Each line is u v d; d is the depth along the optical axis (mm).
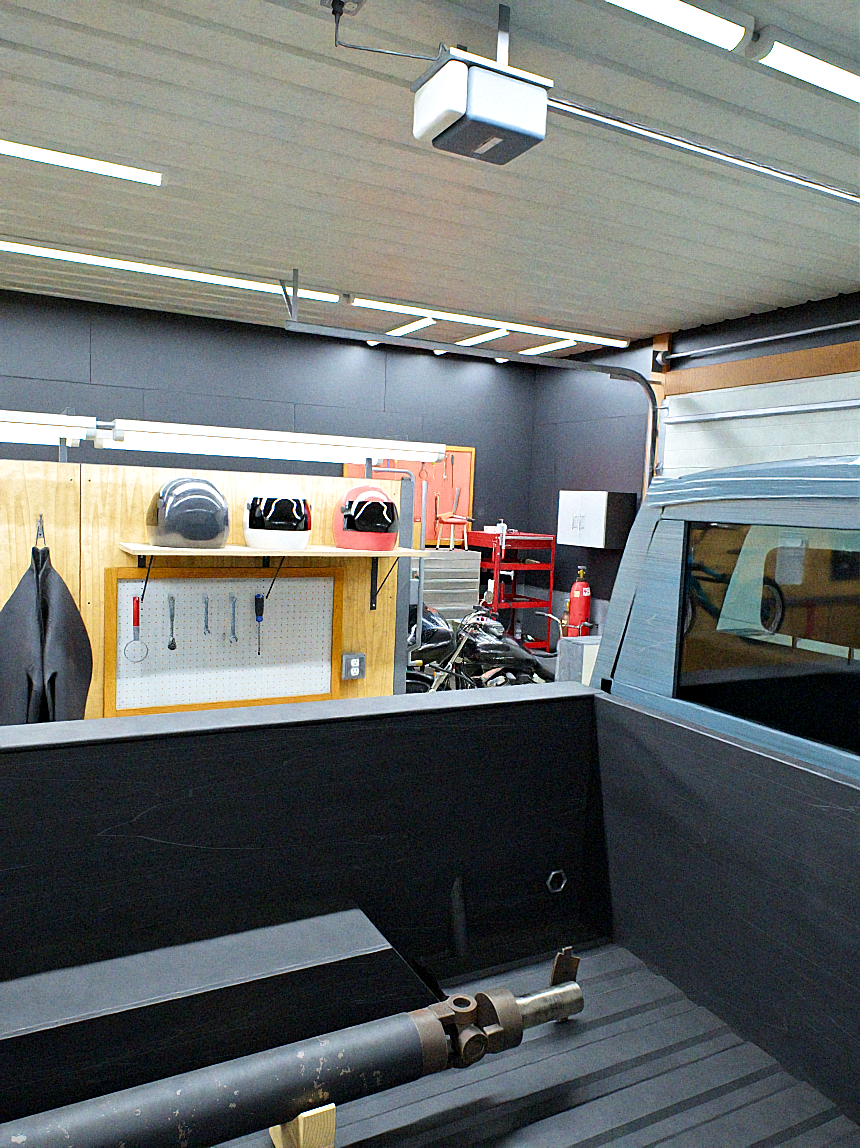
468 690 1803
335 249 4651
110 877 1392
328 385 7126
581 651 4641
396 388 7421
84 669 2987
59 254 4789
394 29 2447
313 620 3369
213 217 4194
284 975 1306
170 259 4991
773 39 2357
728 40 2318
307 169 3568
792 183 3042
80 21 2473
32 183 3824
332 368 7128
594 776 1827
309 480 3325
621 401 6981
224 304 6146
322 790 1556
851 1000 1280
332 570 3372
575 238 4288
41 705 2836
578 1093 1315
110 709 3027
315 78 2754
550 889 1809
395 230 4282
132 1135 995
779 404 5472
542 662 5693
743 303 5474
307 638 3365
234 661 3235
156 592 3073
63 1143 966
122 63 2708
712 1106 1299
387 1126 1220
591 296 5455
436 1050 1185
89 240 4674
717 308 5653
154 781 1410
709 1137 1225
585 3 2285
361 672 3447
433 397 7600
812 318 5349
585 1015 1506
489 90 2311
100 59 2689
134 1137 995
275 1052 1121
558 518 7770
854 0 2220
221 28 2496
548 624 7578
